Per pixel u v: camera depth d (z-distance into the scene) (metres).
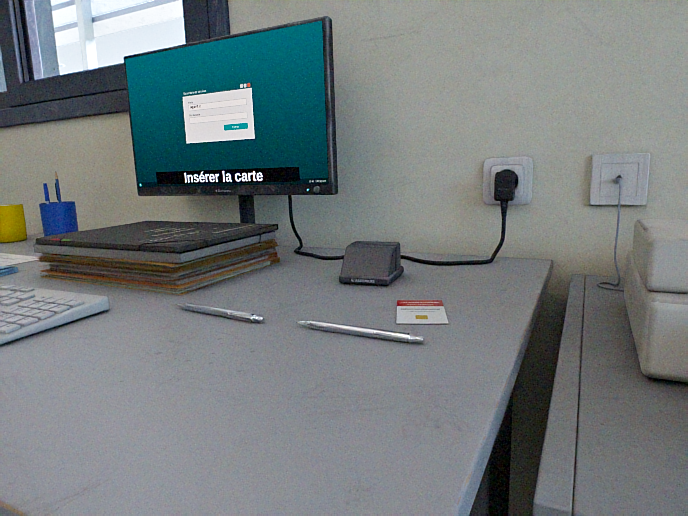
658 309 0.379
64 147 1.348
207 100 0.930
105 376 0.397
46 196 1.180
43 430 0.315
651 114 0.723
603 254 0.787
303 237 1.043
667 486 0.270
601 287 0.689
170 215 1.209
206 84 0.924
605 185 0.760
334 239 1.009
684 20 0.684
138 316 0.561
